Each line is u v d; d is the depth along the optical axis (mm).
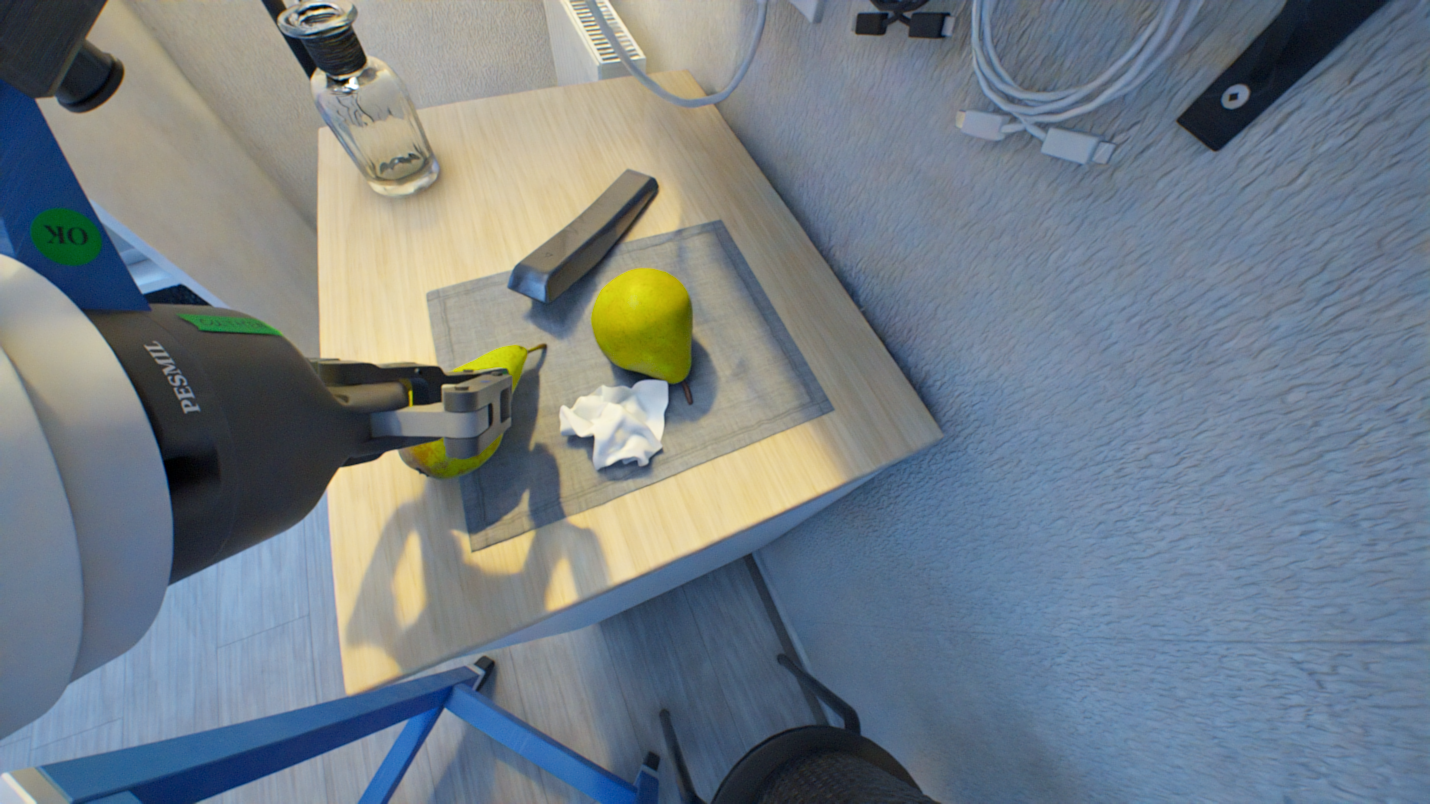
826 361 332
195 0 673
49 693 63
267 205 910
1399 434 129
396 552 243
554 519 259
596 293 339
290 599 866
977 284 268
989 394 286
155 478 75
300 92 850
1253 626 183
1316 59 121
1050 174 209
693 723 845
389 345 302
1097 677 269
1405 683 140
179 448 87
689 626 926
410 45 868
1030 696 331
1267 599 176
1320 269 137
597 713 837
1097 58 176
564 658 875
